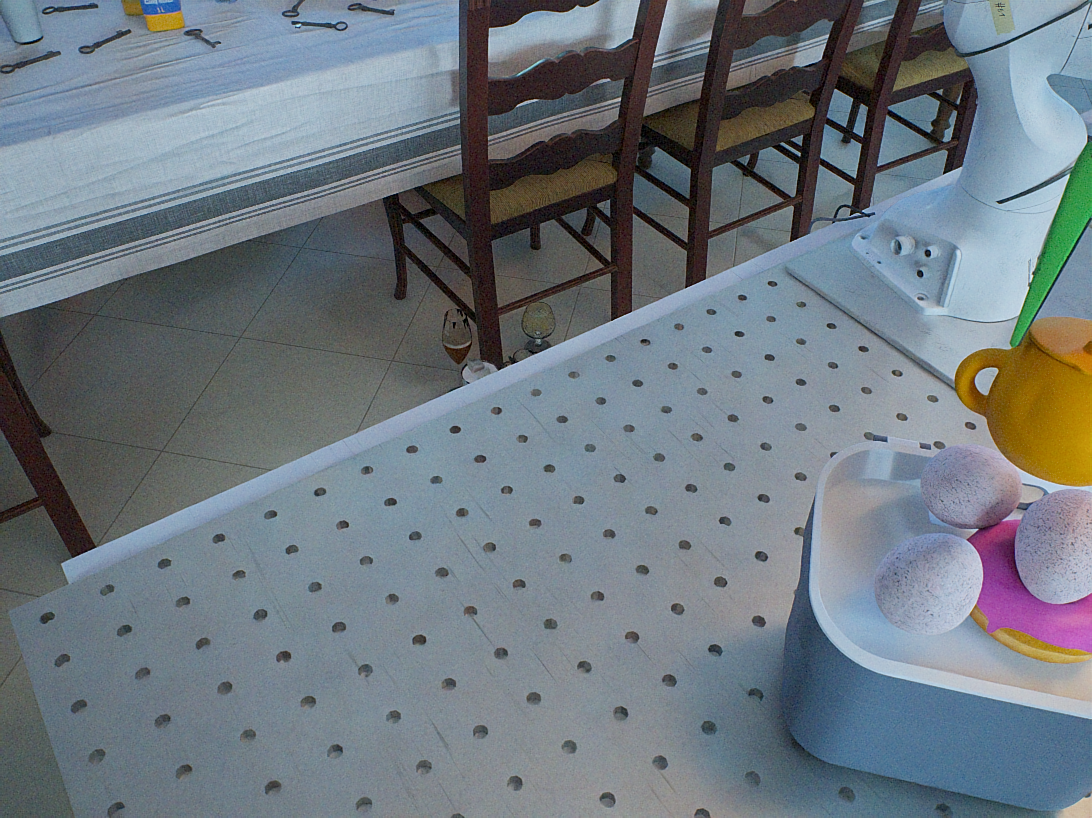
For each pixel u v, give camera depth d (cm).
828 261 118.9
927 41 235.0
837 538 66.2
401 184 191.5
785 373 104.9
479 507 90.3
